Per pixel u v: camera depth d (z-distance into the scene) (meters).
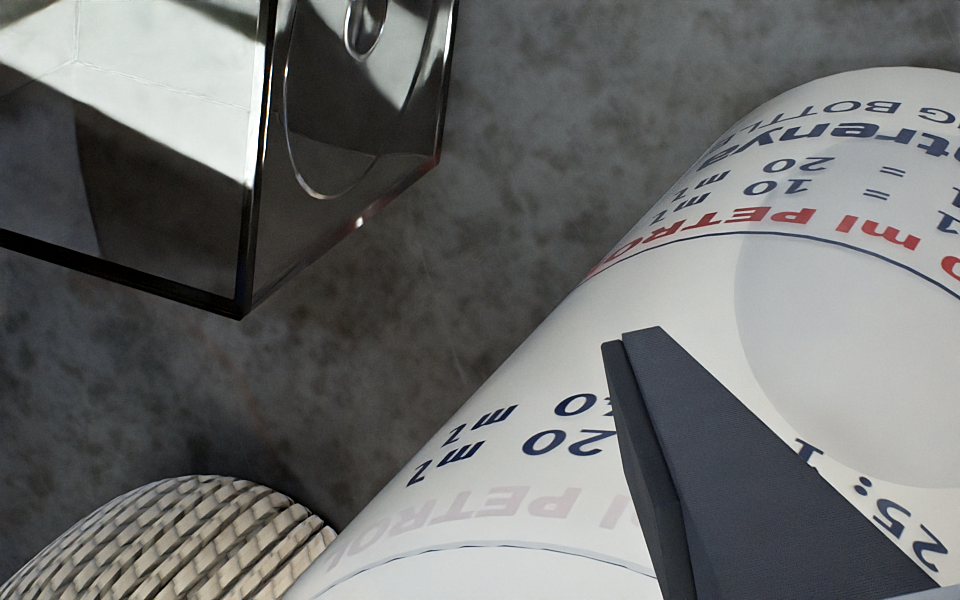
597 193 0.398
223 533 0.418
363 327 0.427
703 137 0.386
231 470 0.452
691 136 0.387
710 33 0.379
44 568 0.411
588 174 0.397
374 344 0.428
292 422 0.442
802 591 0.143
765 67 0.377
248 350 0.440
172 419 0.453
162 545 0.411
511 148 0.401
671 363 0.185
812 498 0.156
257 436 0.446
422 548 0.228
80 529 0.425
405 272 0.419
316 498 0.446
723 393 0.177
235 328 0.439
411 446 0.433
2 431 0.472
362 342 0.429
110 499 0.467
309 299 0.430
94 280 0.448
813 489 0.157
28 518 0.478
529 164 0.401
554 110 0.395
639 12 0.383
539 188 0.402
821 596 0.142
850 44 0.370
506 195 0.405
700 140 0.387
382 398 0.431
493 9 0.393
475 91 0.400
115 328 0.451
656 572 0.179
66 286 0.452
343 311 0.428
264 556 0.420
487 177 0.405
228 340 0.441
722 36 0.378
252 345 0.439
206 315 0.441
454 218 0.411
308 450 0.443
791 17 0.372
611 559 0.220
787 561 0.147
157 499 0.431
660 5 0.381
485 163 0.405
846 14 0.369
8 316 0.460
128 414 0.457
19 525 0.480
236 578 0.410
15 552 0.483
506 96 0.398
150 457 0.459
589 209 0.400
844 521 0.151
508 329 0.415
